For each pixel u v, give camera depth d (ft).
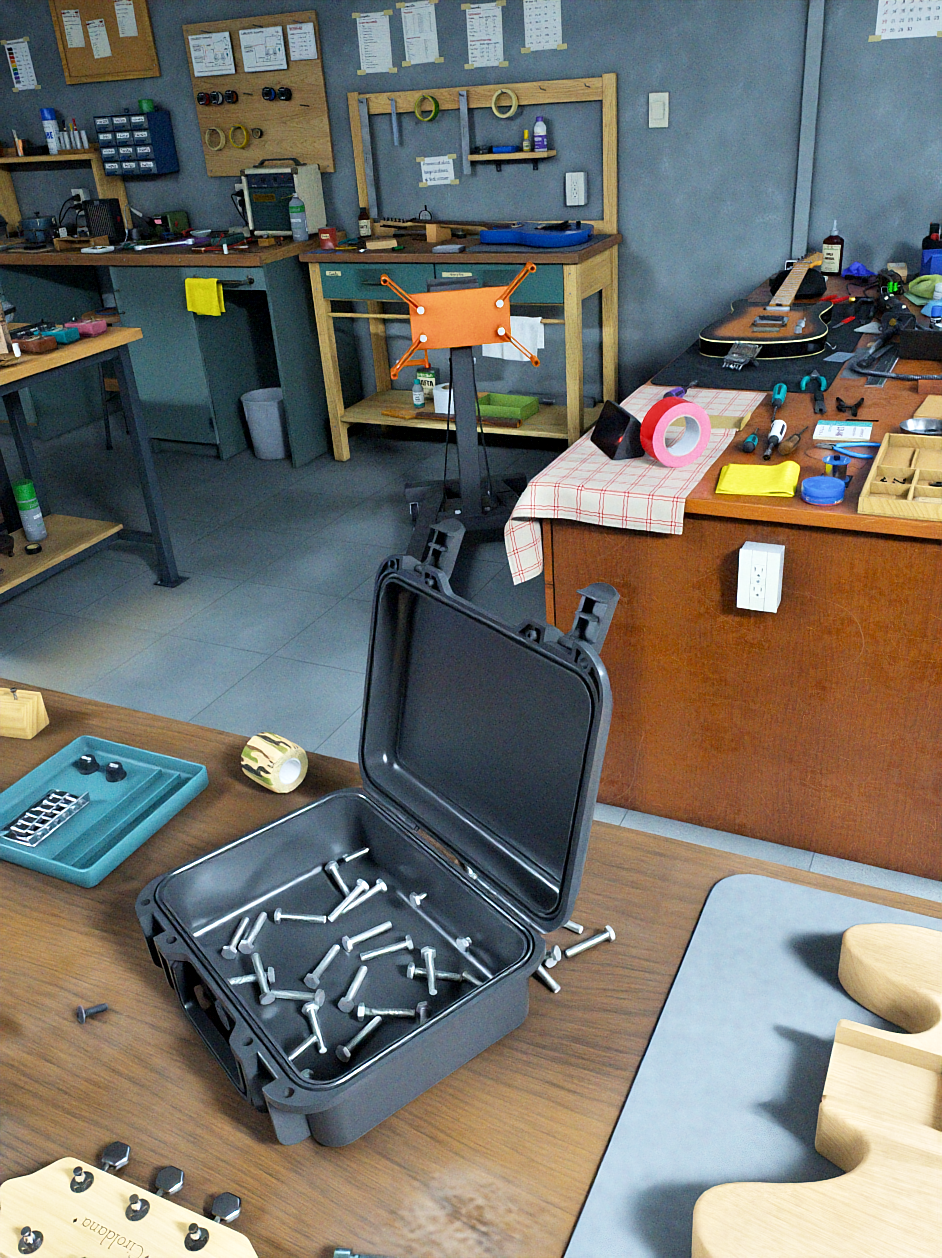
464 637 2.715
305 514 13.360
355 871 3.013
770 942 2.666
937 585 5.906
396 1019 2.527
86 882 3.023
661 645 6.878
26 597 11.670
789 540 6.170
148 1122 2.332
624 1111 2.264
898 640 6.151
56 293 16.861
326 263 13.821
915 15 11.110
